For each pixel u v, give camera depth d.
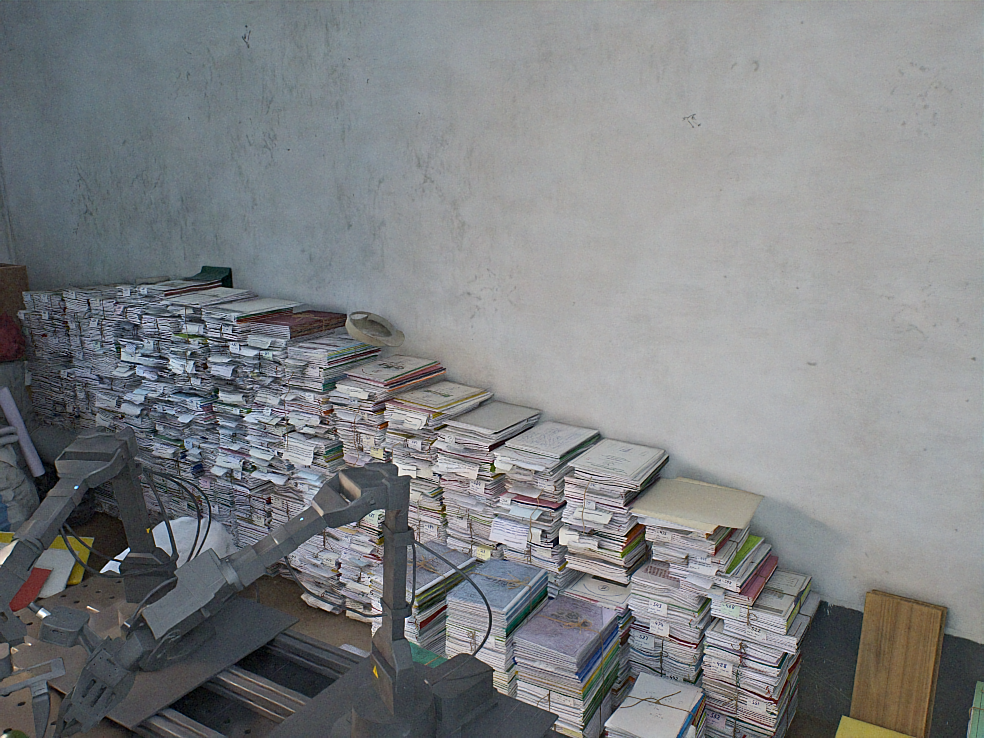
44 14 4.254
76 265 4.583
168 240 4.051
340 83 3.208
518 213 2.867
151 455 3.959
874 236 2.236
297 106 3.365
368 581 3.121
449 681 1.304
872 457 2.359
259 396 3.310
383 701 1.210
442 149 2.996
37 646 1.515
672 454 2.721
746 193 2.407
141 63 3.884
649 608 2.508
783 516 2.548
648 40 2.479
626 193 2.622
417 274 3.186
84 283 4.574
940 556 2.310
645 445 2.772
